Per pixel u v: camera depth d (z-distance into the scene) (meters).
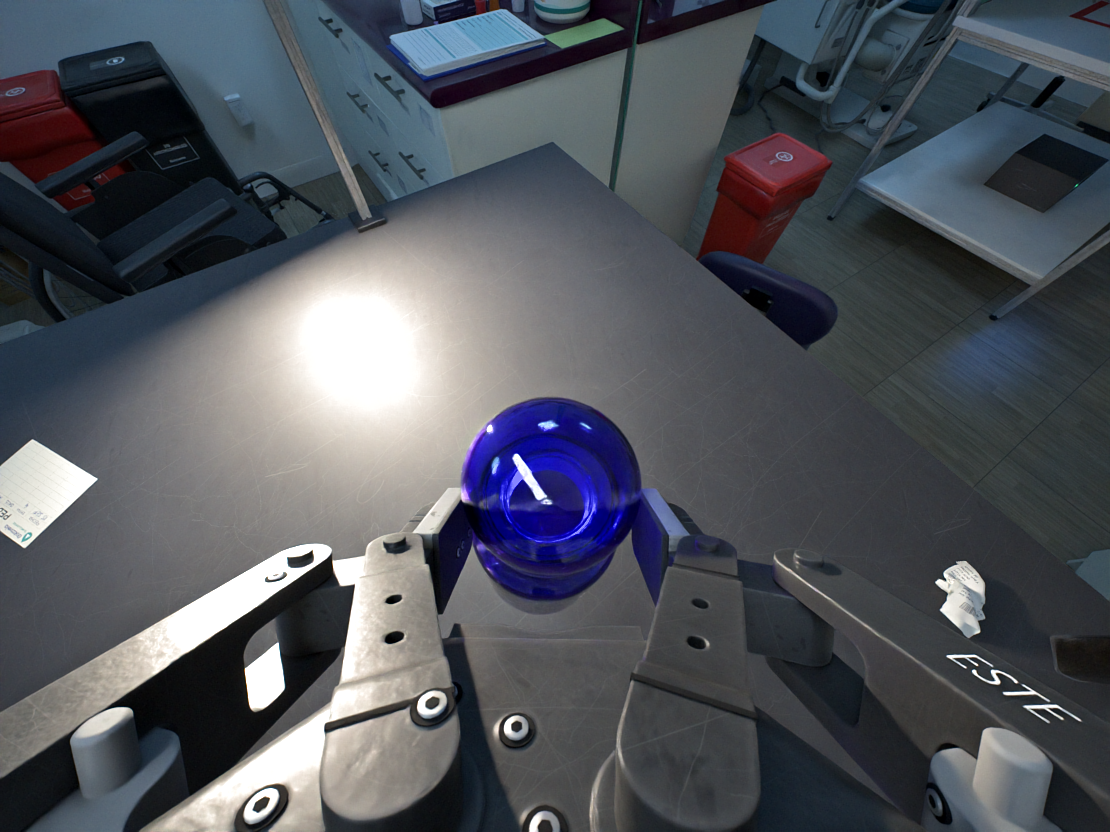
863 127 2.474
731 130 2.540
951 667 0.054
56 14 1.493
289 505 0.544
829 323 0.859
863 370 1.643
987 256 1.678
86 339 0.690
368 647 0.052
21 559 0.514
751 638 0.082
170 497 0.552
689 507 0.537
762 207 1.495
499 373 0.646
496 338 0.681
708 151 1.619
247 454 0.582
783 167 1.485
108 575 0.504
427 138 1.129
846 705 0.070
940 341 1.710
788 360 0.651
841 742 0.068
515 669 0.056
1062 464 1.437
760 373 0.640
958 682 0.052
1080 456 1.451
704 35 1.216
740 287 0.908
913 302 1.820
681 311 0.705
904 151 2.404
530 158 0.941
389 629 0.055
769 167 1.486
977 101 2.678
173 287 0.749
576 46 1.018
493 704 0.050
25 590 0.496
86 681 0.053
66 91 1.445
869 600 0.069
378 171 1.916
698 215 2.136
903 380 1.617
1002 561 0.499
